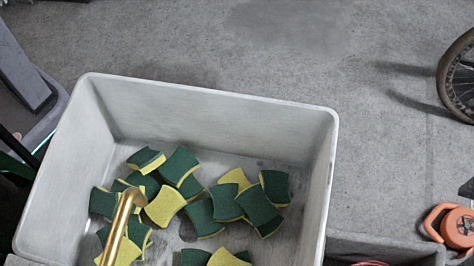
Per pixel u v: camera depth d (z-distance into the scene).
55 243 0.891
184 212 1.049
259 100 0.883
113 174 1.099
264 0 2.198
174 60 2.025
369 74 1.968
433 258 1.300
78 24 2.158
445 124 1.827
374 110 1.878
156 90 0.923
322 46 2.047
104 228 0.948
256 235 1.019
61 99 1.649
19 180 1.650
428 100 1.894
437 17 2.140
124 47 2.072
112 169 1.105
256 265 0.985
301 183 1.079
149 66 2.012
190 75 1.982
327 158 0.836
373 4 2.180
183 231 1.026
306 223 0.960
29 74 1.479
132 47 2.070
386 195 1.692
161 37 2.095
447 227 1.538
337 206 1.677
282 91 1.931
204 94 0.901
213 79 1.969
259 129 0.982
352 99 1.906
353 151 1.787
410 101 1.897
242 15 2.148
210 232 0.995
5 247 1.412
